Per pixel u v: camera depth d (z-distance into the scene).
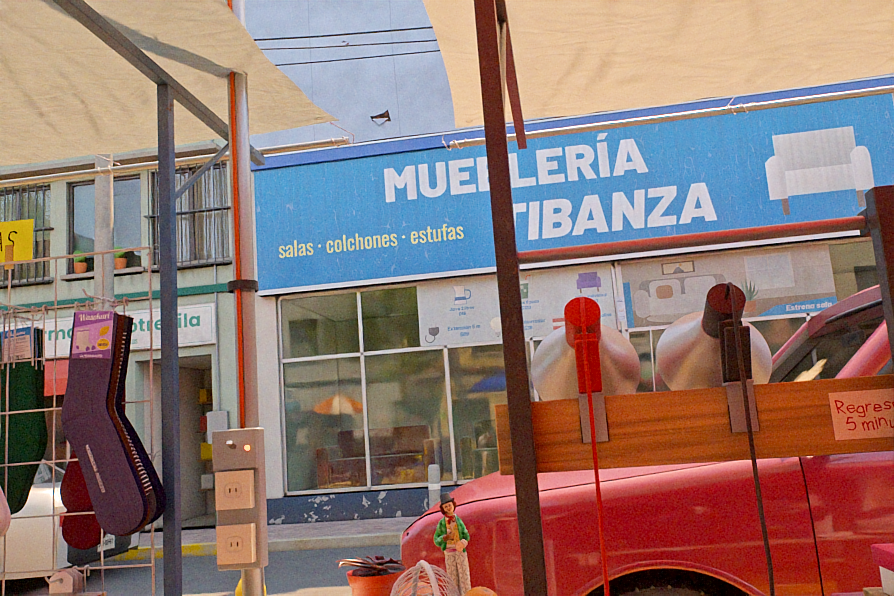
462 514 2.626
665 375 0.973
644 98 1.992
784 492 2.461
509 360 0.867
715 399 0.853
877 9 1.582
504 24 1.432
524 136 2.055
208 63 1.636
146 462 1.443
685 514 2.492
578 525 2.535
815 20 1.606
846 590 2.385
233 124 1.663
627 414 0.865
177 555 1.445
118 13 1.429
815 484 2.453
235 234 1.624
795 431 0.836
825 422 0.833
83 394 1.419
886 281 0.825
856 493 2.428
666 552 2.476
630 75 1.826
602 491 2.563
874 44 1.760
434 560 2.612
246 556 1.468
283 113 1.954
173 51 1.570
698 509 2.489
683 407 0.857
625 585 2.613
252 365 1.597
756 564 2.431
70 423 1.415
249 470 1.492
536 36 1.607
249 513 1.500
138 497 1.375
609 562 2.497
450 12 1.510
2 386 1.559
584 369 0.860
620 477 2.604
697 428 0.852
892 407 0.826
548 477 2.901
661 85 1.902
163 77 1.572
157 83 1.583
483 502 2.633
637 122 2.098
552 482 2.743
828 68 1.880
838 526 2.414
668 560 2.470
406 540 2.685
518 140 2.081
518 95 1.795
